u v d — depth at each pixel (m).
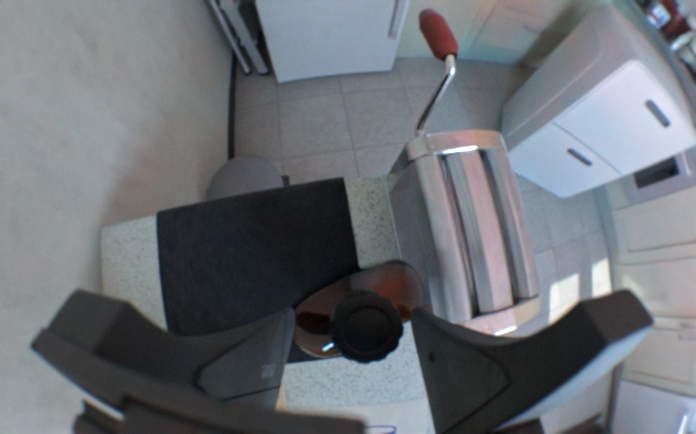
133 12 0.351
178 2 0.549
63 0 0.148
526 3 0.806
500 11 0.879
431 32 0.157
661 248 0.710
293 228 0.320
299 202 0.325
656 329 0.686
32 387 0.105
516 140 1.000
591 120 0.631
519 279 0.210
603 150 0.708
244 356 0.073
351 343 0.099
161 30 0.488
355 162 1.145
